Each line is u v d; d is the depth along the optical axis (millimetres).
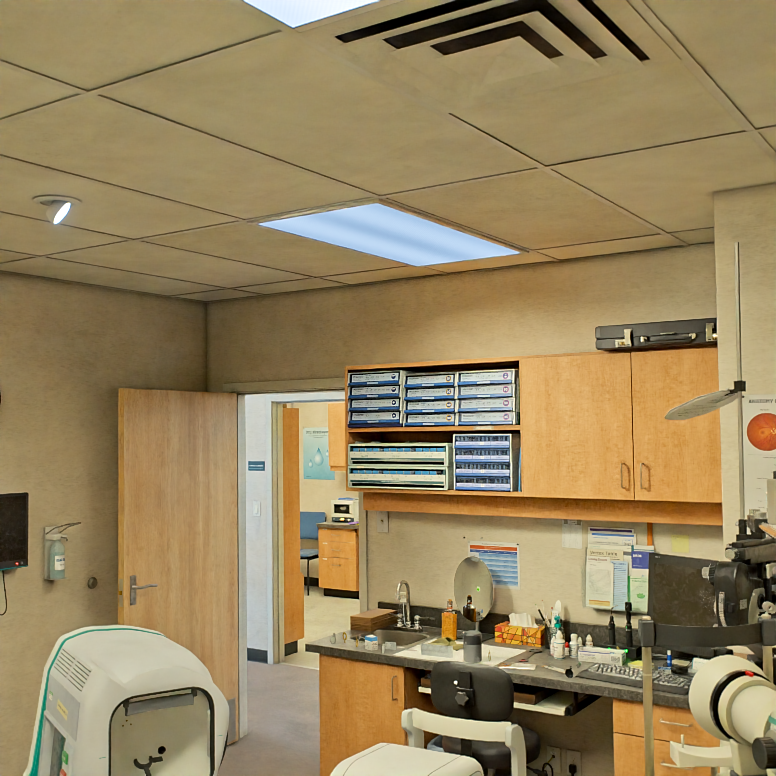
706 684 1402
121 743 2591
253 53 2008
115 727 2601
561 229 3821
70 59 2027
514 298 4649
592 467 4054
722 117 2461
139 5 1777
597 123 2497
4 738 4544
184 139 2589
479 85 2103
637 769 3621
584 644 4372
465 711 3732
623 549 4277
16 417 4664
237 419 5686
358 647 4395
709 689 1393
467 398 4426
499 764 3730
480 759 3738
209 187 3098
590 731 4362
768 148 2728
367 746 4308
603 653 4041
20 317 4704
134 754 2585
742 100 2336
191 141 2608
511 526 4617
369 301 5128
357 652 4325
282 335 5457
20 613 4642
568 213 3538
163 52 1997
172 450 5136
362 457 4721
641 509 4106
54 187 3073
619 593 4252
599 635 4334
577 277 4471
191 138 2581
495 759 3728
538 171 2956
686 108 2388
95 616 5016
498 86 2141
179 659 2485
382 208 3372
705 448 3795
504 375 4324
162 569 5037
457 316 4823
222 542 5473
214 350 5749
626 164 2889
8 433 4624
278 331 5475
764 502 3117
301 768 5080
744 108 2395
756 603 2129
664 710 3572
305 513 11031
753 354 3154
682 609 3941
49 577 4774
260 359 5543
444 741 3892
